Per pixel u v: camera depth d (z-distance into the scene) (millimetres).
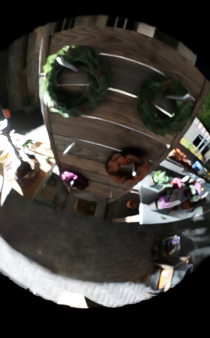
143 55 92
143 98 194
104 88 198
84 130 396
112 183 728
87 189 988
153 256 591
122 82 199
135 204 1032
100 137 407
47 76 159
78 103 254
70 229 935
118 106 275
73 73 194
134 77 172
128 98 240
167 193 546
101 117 328
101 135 397
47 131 433
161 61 82
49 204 890
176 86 109
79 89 247
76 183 861
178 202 446
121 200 1161
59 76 191
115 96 247
